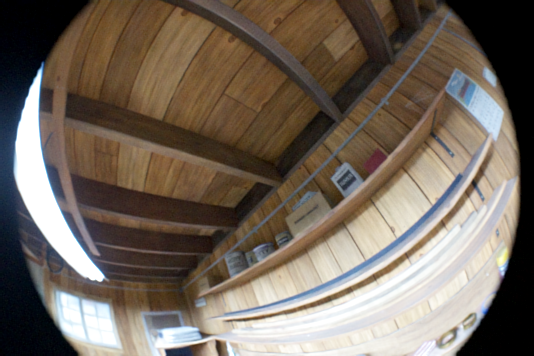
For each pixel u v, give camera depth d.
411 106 0.542
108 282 1.425
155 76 0.509
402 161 0.516
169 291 2.238
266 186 1.277
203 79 0.634
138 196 0.904
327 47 0.672
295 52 0.667
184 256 1.918
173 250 1.359
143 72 0.461
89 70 0.257
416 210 0.493
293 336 0.595
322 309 0.687
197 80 0.625
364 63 0.789
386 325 0.402
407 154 0.488
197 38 0.463
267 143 1.108
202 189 1.200
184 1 0.221
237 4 0.384
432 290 0.225
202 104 0.733
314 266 0.816
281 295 0.910
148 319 1.523
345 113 0.857
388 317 0.299
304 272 0.846
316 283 0.770
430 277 0.291
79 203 0.492
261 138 1.056
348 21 0.528
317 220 0.660
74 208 0.462
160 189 1.022
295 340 0.526
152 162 0.841
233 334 1.006
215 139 0.928
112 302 1.230
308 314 0.710
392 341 0.286
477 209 0.223
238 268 1.023
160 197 1.046
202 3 0.238
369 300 0.498
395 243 0.474
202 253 1.574
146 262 1.463
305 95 0.908
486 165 0.185
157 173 0.916
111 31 0.198
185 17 0.355
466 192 0.291
